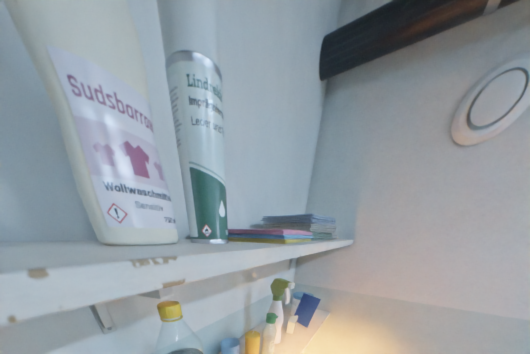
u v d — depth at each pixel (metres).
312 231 0.448
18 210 0.193
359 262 0.786
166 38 0.157
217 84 0.175
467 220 0.575
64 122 0.128
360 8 0.506
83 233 0.240
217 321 0.548
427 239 0.643
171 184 0.309
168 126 0.278
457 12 0.398
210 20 0.154
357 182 0.672
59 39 0.109
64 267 0.073
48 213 0.210
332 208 0.749
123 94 0.136
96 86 0.125
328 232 0.541
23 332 0.226
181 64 0.160
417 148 0.563
